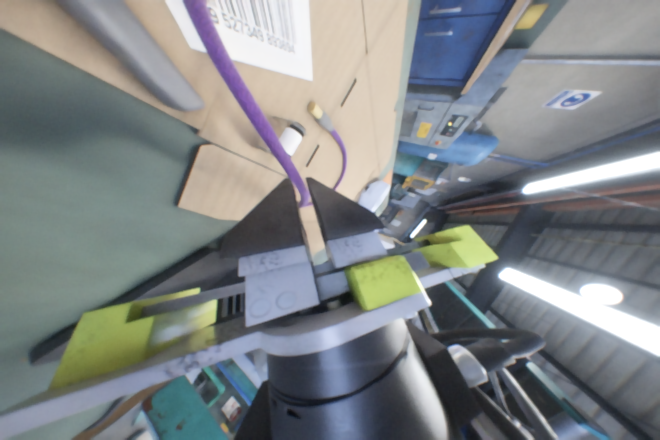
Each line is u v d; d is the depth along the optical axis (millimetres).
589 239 2129
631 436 1413
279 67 79
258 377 98
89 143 51
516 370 1042
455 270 61
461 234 63
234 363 1207
